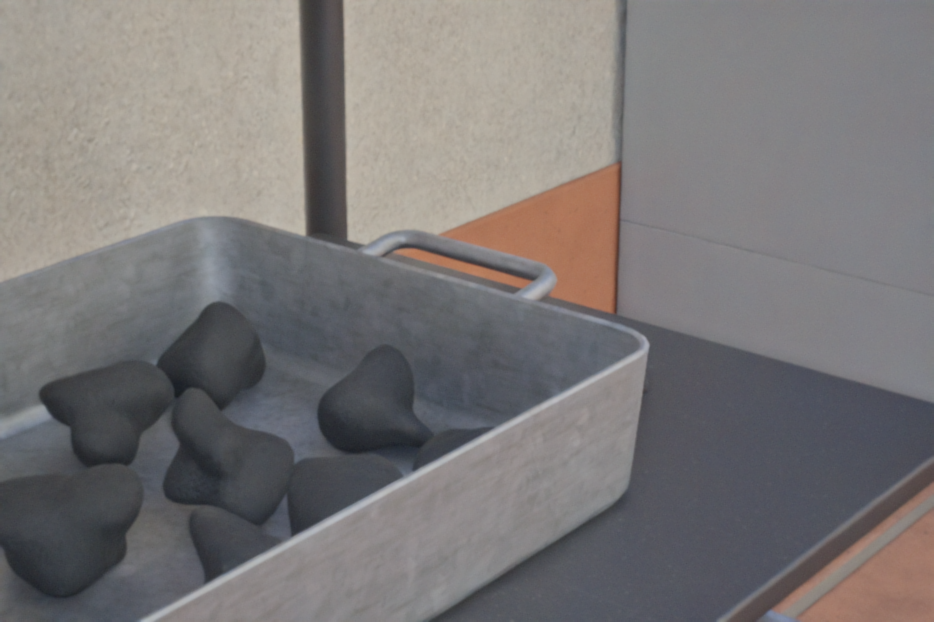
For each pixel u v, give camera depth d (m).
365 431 0.701
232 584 0.516
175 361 0.741
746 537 0.660
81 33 0.968
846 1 1.225
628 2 1.331
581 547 0.653
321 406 0.704
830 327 1.304
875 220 1.258
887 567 1.074
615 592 0.625
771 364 0.803
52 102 0.963
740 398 0.770
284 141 1.106
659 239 1.373
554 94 1.310
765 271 1.324
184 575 0.629
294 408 0.753
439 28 1.194
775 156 1.292
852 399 0.770
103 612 0.607
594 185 1.362
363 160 1.166
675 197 1.354
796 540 0.658
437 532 0.589
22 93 0.947
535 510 0.633
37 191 0.969
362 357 0.766
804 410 0.760
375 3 1.141
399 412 0.707
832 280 1.292
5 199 0.954
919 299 1.254
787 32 1.259
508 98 1.269
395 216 1.203
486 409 0.731
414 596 0.590
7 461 0.709
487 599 0.621
